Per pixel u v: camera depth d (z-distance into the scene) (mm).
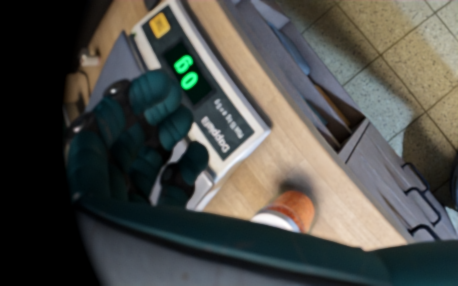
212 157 355
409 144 1378
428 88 1353
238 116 383
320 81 1229
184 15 372
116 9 381
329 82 1232
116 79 310
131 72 311
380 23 1310
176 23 359
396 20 1311
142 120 84
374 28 1311
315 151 438
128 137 75
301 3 1279
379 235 458
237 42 413
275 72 610
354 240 457
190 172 113
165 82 78
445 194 1414
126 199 62
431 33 1325
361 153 722
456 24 1325
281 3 1274
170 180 105
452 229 1095
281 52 793
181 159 113
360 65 1328
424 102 1359
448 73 1349
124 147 73
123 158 72
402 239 461
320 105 816
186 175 112
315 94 812
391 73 1338
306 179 443
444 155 1392
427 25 1320
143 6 389
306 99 812
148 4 375
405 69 1339
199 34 389
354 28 1307
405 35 1321
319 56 1314
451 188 1311
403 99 1354
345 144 654
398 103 1355
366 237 458
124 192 63
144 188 87
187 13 400
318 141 440
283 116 430
